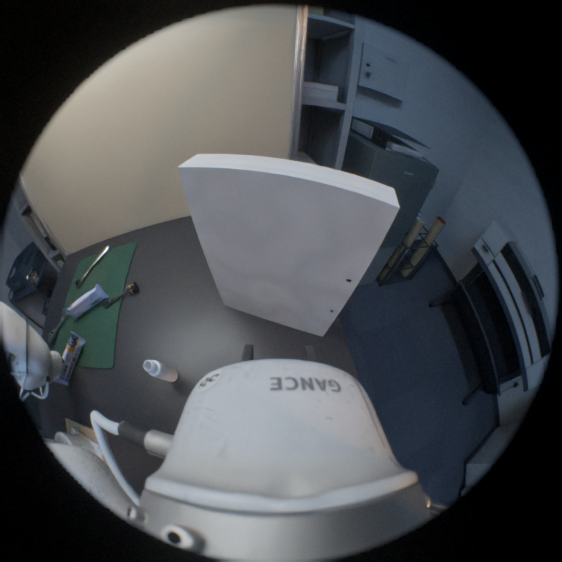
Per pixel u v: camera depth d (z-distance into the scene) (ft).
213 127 1.202
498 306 2.520
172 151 1.268
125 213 1.587
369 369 3.673
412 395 3.259
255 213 0.619
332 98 1.409
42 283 3.004
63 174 0.845
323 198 0.498
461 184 3.676
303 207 0.544
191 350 1.159
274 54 0.715
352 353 3.880
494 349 2.439
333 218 0.540
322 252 0.665
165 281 1.438
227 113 1.126
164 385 1.012
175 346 1.164
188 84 0.805
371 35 0.799
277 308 1.116
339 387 0.184
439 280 5.048
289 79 0.937
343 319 4.315
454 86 1.120
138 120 0.899
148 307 1.305
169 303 1.334
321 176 0.483
